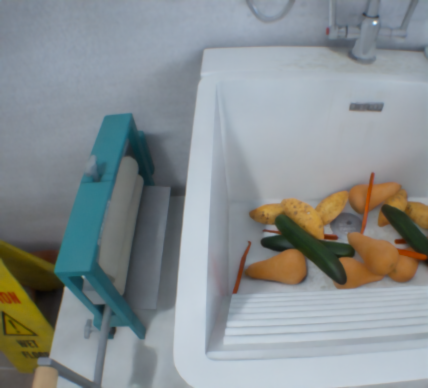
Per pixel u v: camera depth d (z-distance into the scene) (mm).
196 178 435
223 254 603
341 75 566
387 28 546
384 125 642
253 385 302
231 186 777
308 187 787
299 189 792
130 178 685
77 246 493
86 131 776
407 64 595
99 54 620
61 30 571
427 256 648
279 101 597
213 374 308
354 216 787
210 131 484
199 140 474
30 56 606
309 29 601
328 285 701
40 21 553
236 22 587
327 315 438
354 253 705
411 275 661
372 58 587
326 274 644
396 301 468
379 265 627
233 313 441
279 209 743
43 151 814
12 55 600
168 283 787
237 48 620
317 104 603
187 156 865
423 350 315
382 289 554
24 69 627
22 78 643
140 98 714
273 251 745
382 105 598
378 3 507
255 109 610
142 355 698
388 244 627
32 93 675
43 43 588
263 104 601
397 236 763
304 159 716
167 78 679
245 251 737
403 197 757
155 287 675
